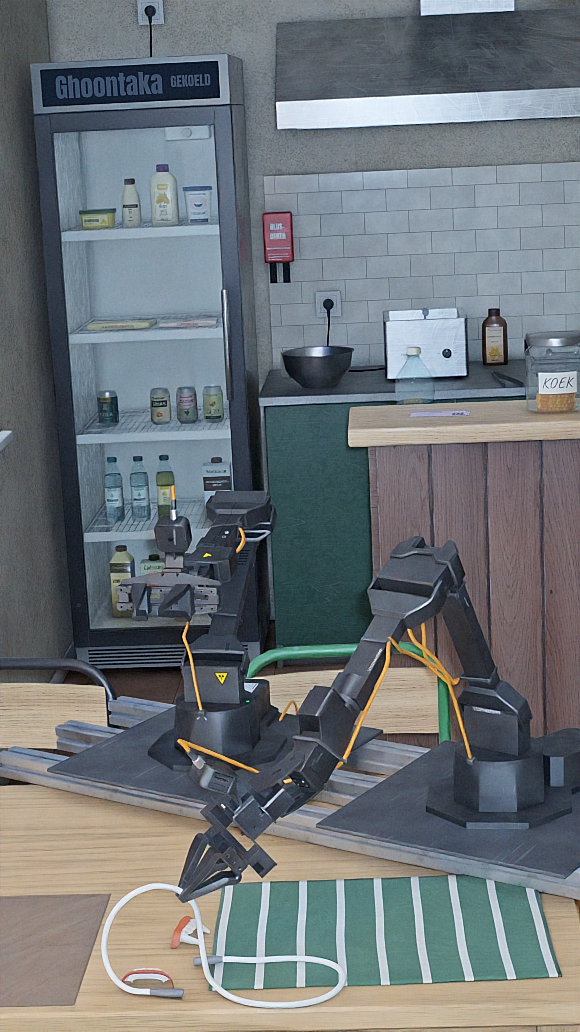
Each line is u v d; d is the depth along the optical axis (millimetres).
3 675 4974
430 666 2463
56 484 5878
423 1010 2078
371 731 2868
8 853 2573
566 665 4069
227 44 6008
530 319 6154
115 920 2341
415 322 5752
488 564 4038
